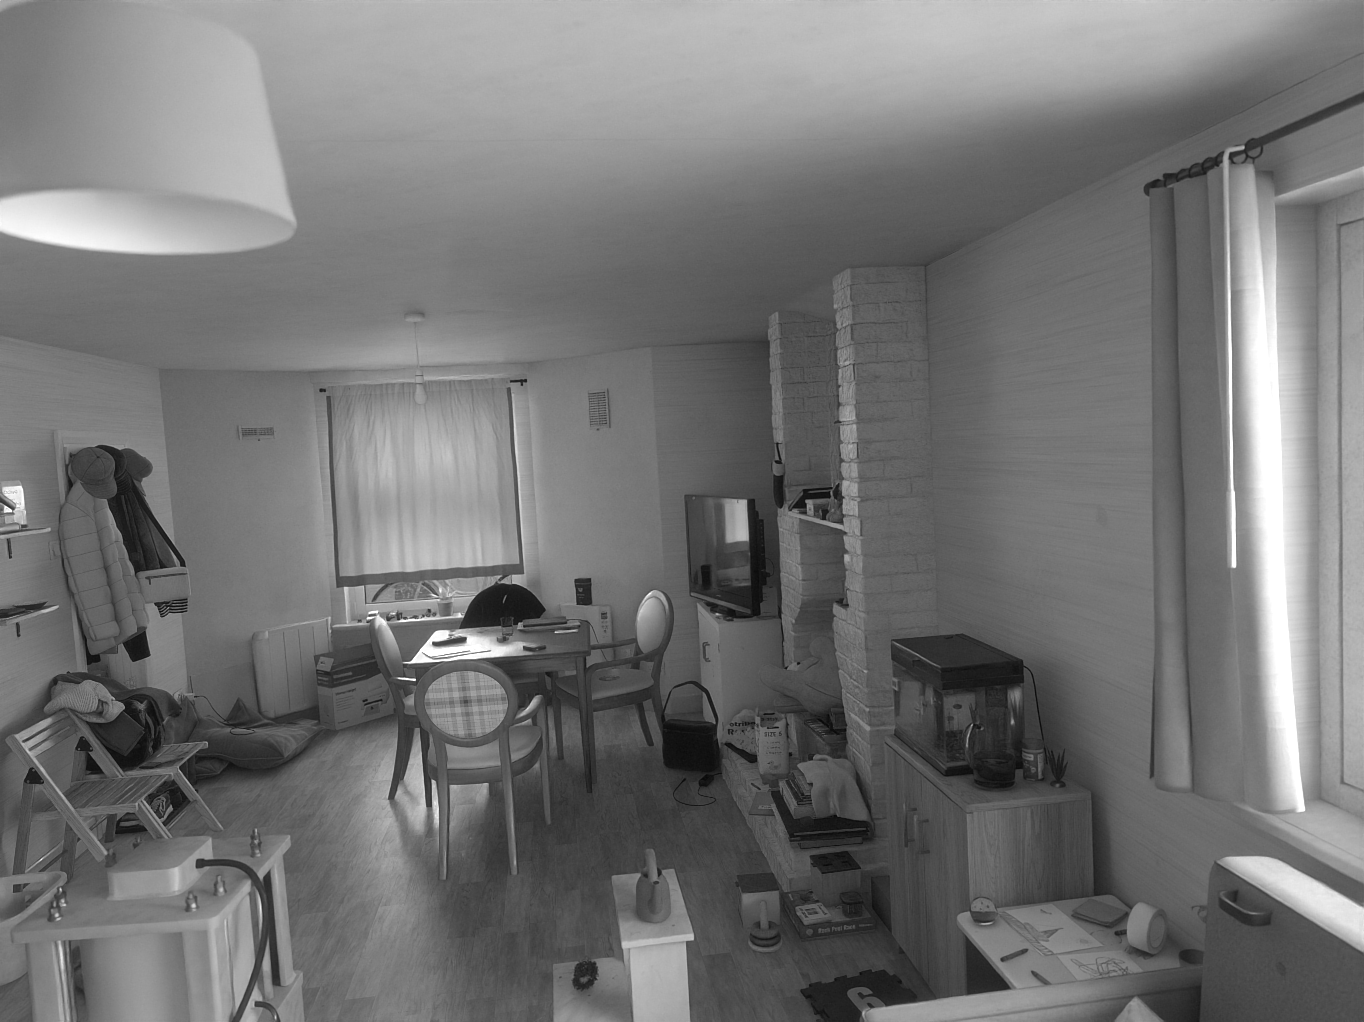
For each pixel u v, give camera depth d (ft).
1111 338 8.382
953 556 12.004
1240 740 6.620
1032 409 9.822
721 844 14.161
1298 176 6.227
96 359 16.837
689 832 14.661
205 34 3.233
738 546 17.965
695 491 20.902
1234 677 6.572
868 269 12.210
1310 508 6.878
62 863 14.023
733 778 16.051
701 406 20.800
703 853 13.886
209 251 3.971
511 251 10.026
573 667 16.414
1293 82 6.166
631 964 8.402
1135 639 8.318
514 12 4.575
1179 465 6.709
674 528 20.894
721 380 20.820
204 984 6.736
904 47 5.253
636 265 11.197
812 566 15.593
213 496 20.410
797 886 12.335
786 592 16.632
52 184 2.992
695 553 19.865
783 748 15.053
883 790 12.689
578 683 16.411
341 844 14.943
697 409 20.793
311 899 13.117
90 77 3.026
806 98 5.963
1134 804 8.491
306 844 15.019
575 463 22.184
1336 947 5.437
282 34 4.671
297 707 21.585
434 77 5.306
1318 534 6.892
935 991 9.715
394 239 9.178
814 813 12.738
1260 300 6.159
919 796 9.808
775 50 5.196
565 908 12.457
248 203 3.280
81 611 15.235
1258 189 6.299
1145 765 8.292
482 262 10.519
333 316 13.828
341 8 4.437
